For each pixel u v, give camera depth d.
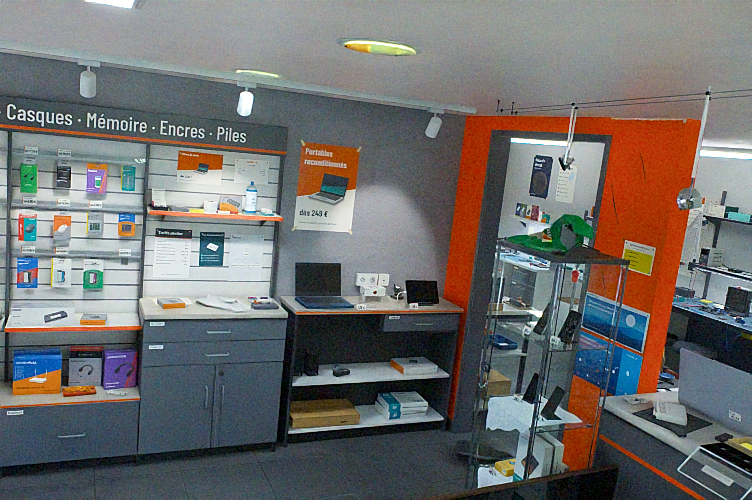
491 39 1.480
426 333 4.784
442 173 4.608
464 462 4.181
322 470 3.906
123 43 2.381
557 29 1.289
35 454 3.477
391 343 4.681
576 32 1.298
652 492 2.780
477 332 4.518
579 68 1.776
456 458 4.244
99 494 3.410
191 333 3.691
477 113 4.225
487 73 2.103
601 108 2.903
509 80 2.229
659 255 3.043
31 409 3.425
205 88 3.855
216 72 3.091
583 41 1.384
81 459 3.638
